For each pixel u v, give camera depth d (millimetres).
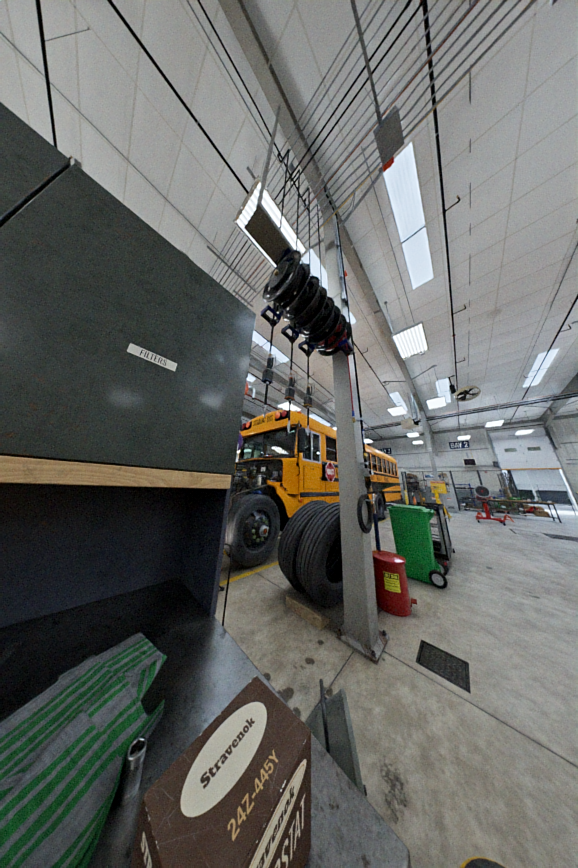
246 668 353
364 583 1454
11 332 322
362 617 1396
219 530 564
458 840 583
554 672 1175
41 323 352
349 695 1025
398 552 2601
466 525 6197
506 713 948
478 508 7713
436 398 7546
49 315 363
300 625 1548
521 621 1655
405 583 1807
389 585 1804
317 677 1120
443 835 593
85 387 384
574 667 1209
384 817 627
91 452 372
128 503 608
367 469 1768
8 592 411
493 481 12745
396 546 2635
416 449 16677
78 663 337
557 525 6645
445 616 1711
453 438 15016
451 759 776
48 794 188
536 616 1725
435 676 1145
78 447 359
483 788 695
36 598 437
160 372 503
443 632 1514
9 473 292
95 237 447
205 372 607
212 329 662
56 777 199
